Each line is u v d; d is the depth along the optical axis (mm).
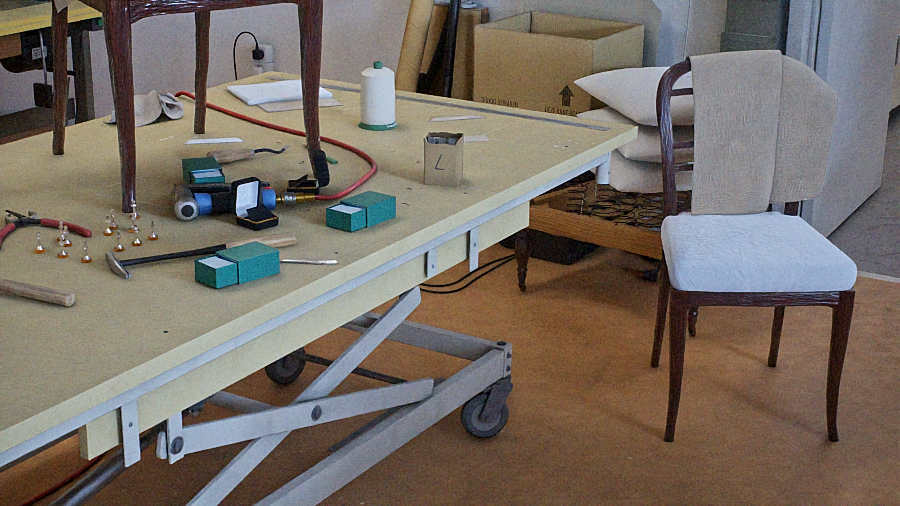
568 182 4849
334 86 3817
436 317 4476
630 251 4372
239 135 3329
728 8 4715
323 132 3364
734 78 3847
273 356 2465
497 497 3403
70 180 2969
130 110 2722
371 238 2640
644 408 3873
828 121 3863
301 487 2941
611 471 3533
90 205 2809
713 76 3848
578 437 3705
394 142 3286
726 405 3898
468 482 3471
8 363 2089
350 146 3209
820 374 4100
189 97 3636
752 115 3859
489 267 4914
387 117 3387
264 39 5875
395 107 3607
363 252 2567
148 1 2675
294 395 3925
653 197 4915
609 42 4658
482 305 4577
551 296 4660
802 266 3539
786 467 3564
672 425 3681
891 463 3591
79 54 5466
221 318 2263
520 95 4763
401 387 3231
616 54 4718
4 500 3364
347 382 4010
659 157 4170
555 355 4206
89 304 2313
